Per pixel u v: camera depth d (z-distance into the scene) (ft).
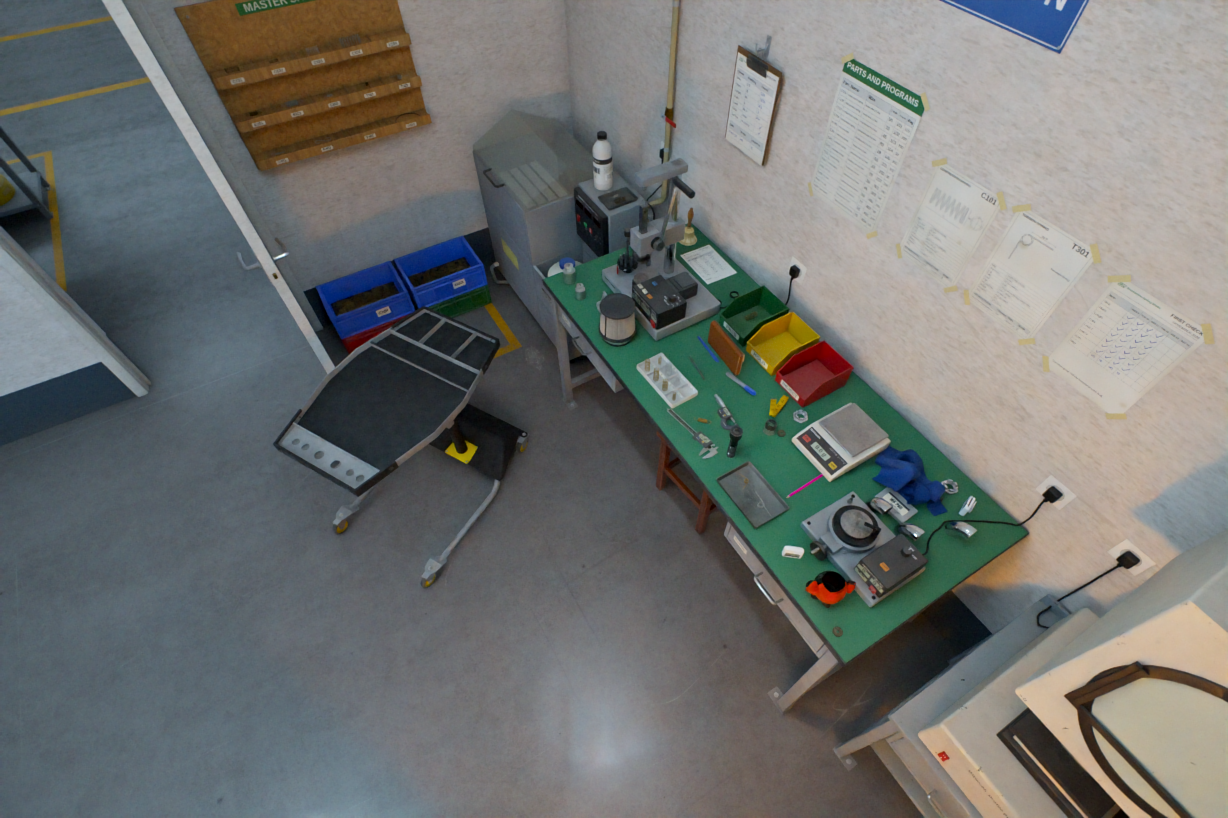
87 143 15.073
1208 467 4.455
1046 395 5.317
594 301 7.997
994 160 4.844
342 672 7.799
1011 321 5.300
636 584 8.478
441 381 7.526
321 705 7.571
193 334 11.276
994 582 6.821
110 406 10.299
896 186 5.728
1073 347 4.930
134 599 8.356
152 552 8.758
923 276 5.897
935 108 5.080
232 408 10.273
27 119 15.739
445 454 9.734
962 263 5.470
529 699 7.611
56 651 7.953
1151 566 5.152
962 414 6.202
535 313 11.018
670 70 7.744
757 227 7.764
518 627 8.132
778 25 6.117
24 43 18.299
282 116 8.307
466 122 10.048
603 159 8.682
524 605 8.306
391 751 7.275
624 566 8.632
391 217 10.541
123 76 17.090
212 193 13.850
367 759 7.226
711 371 7.293
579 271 8.342
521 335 11.258
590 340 7.600
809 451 6.496
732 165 7.669
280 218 9.588
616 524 9.014
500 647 7.980
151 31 7.252
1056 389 5.214
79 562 8.670
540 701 7.597
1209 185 3.778
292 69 7.988
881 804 6.959
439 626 8.140
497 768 7.171
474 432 9.403
